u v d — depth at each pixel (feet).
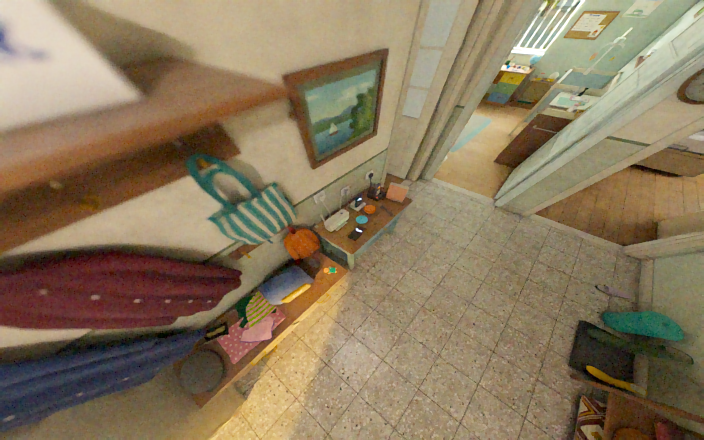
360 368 4.528
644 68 4.623
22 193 1.088
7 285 1.126
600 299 5.378
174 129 0.618
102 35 0.970
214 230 2.360
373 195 4.754
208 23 1.192
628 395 3.426
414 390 4.262
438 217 7.389
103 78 0.616
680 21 8.059
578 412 3.949
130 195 1.455
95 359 2.027
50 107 0.591
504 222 7.166
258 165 2.170
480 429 3.868
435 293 5.584
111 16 0.952
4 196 1.051
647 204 7.573
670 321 4.247
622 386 3.963
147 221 1.732
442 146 7.002
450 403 4.118
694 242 4.980
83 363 1.953
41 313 1.384
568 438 3.768
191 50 1.218
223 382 3.351
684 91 3.377
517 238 6.711
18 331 1.599
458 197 8.051
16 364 1.550
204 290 2.396
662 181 8.397
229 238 2.406
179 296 2.193
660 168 8.556
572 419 3.928
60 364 1.769
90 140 0.515
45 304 1.337
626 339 4.773
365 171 4.314
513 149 8.646
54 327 1.502
